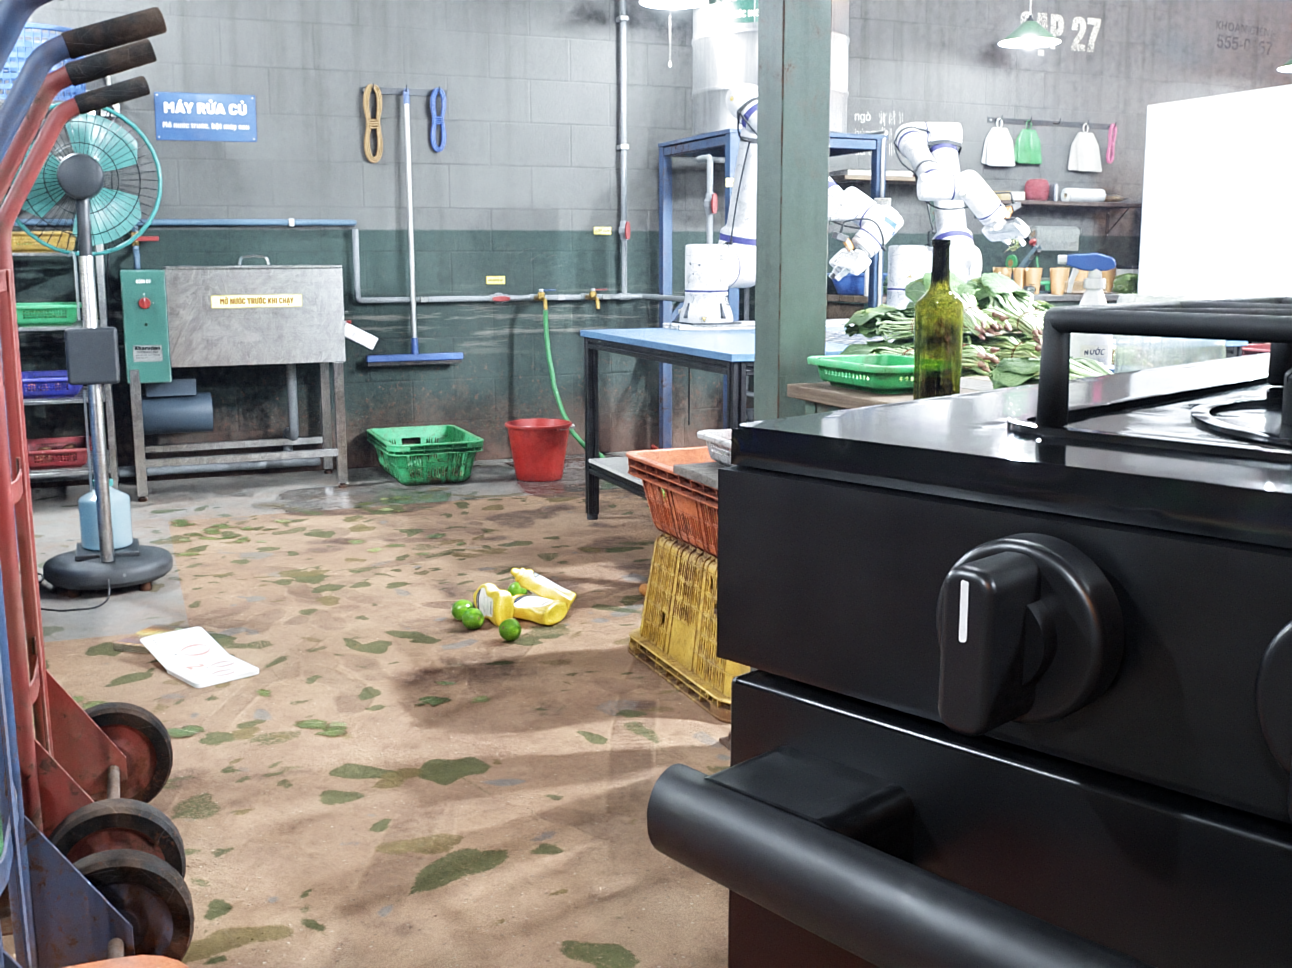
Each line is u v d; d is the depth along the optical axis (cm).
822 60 229.2
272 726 268.6
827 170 233.0
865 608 39.5
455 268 604.0
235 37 551.5
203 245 560.2
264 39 556.1
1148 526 33.4
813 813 36.9
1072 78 719.0
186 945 169.5
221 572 401.1
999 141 699.9
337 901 195.0
